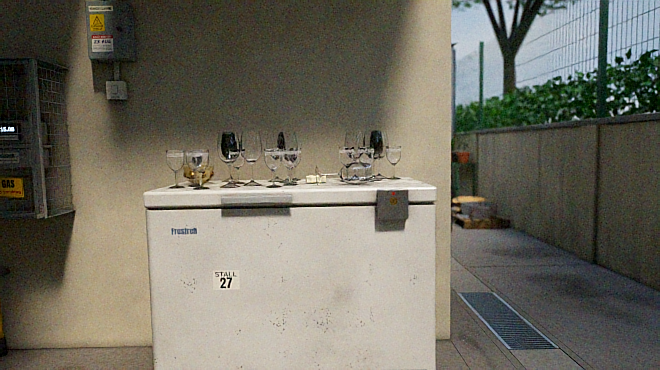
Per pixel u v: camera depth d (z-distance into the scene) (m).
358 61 2.340
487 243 4.805
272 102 2.354
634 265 3.431
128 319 2.444
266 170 2.383
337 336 1.811
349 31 2.327
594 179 3.872
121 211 2.395
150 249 1.778
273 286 1.792
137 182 2.383
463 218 5.772
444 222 2.414
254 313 1.800
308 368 1.821
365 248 1.782
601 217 3.828
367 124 2.367
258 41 2.327
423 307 1.804
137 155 2.371
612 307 2.893
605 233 3.778
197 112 2.355
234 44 2.328
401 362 1.822
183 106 2.352
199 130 2.363
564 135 4.388
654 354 2.248
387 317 1.806
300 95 2.352
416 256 1.786
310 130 2.367
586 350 2.305
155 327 1.803
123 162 2.374
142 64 2.332
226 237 1.774
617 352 2.277
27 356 2.358
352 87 2.351
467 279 3.552
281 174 2.385
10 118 2.350
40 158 2.101
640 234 3.359
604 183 3.778
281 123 2.363
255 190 1.761
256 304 1.797
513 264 3.958
